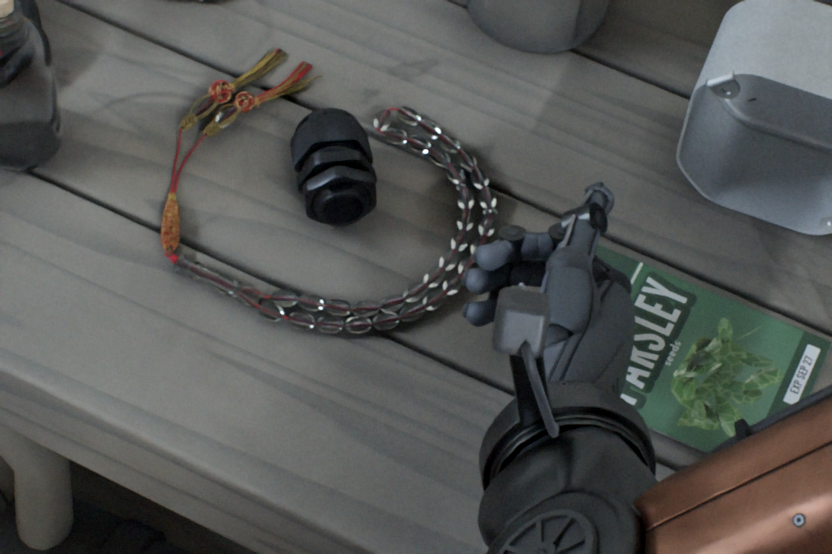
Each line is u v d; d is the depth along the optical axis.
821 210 0.870
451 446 0.788
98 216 0.849
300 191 0.845
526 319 0.616
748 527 0.573
